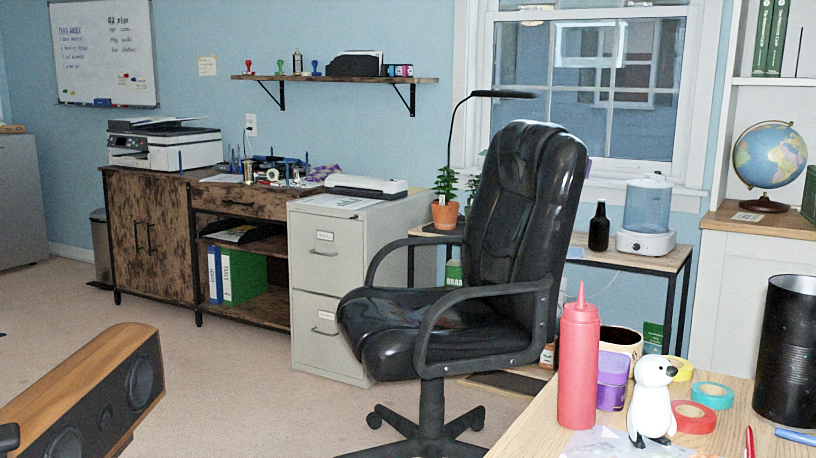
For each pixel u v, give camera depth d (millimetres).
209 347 3099
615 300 2734
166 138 3210
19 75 4408
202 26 3538
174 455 2234
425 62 2941
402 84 3019
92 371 1425
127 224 3452
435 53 2909
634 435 896
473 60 2880
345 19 3098
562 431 942
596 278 2755
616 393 988
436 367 1793
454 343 1832
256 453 2250
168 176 3196
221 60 3520
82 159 4258
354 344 1875
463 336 1855
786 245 1985
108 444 1445
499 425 2444
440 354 1811
